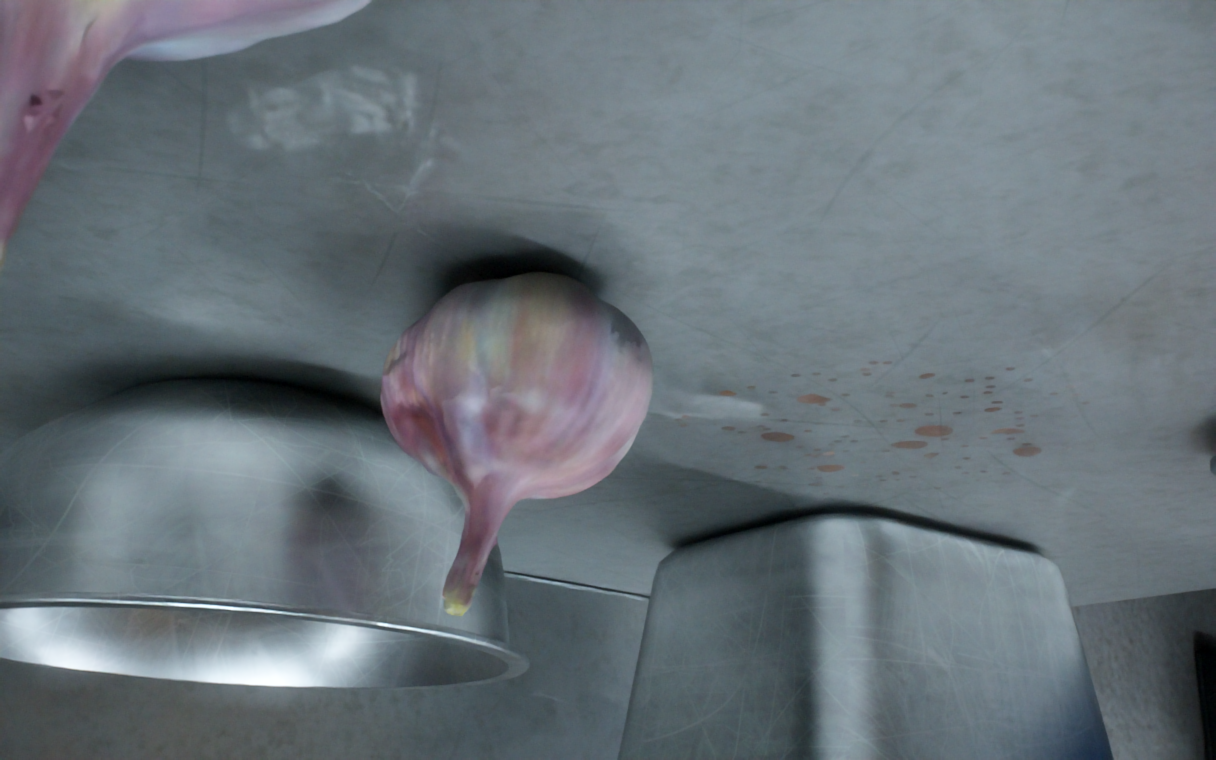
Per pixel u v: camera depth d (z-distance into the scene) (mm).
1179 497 408
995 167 216
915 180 221
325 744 489
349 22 183
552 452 251
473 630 317
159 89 202
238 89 201
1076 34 180
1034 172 217
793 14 178
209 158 222
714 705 436
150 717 453
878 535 425
